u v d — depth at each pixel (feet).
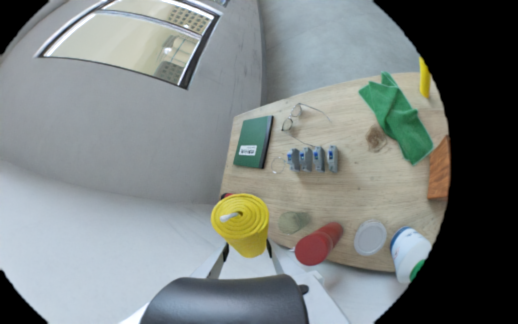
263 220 0.328
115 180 2.778
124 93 2.832
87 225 1.005
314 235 0.619
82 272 0.413
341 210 0.940
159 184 3.310
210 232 1.762
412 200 0.304
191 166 3.754
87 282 0.358
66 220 0.881
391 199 0.524
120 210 1.799
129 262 0.732
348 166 0.984
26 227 0.376
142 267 0.725
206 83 4.027
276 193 1.639
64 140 2.120
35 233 0.415
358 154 0.907
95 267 0.521
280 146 1.755
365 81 0.773
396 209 0.447
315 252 0.557
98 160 2.582
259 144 2.016
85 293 0.270
